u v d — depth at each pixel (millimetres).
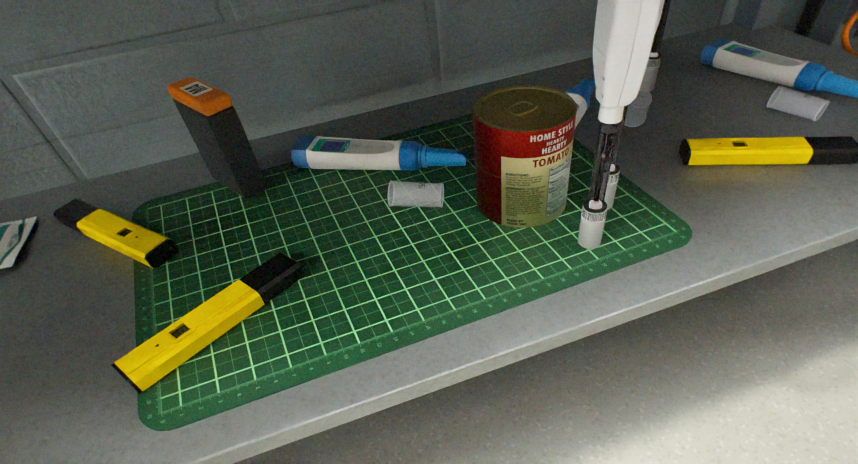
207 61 608
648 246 454
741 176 518
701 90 649
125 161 653
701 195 502
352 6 625
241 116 665
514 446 651
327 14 619
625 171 540
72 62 565
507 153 429
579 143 581
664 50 740
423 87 726
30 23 528
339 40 643
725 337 742
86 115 602
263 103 663
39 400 392
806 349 717
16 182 625
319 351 401
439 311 420
